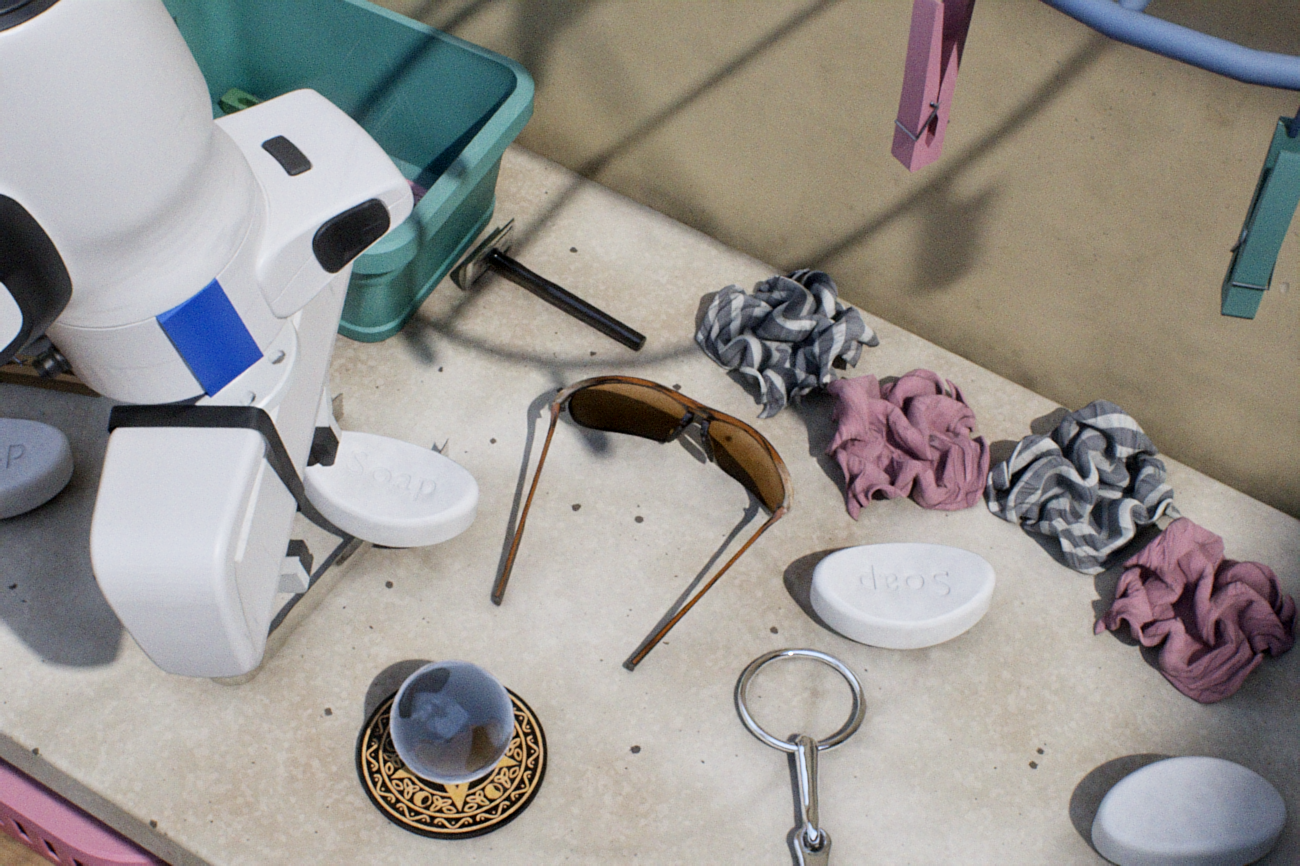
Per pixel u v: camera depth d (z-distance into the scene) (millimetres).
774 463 1195
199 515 790
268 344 786
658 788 1118
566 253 1342
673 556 1207
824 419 1271
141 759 1114
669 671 1161
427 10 1381
